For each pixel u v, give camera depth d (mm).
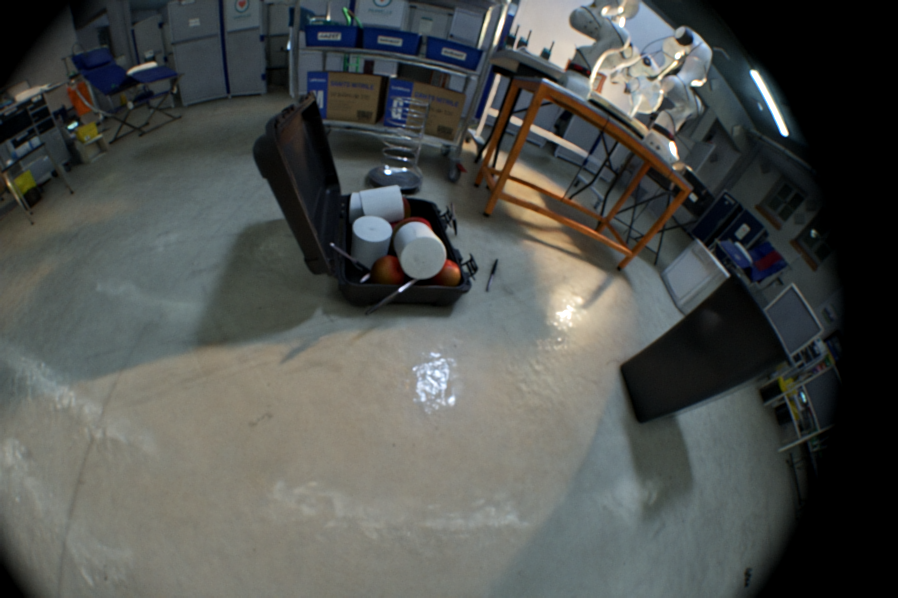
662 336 511
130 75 982
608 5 268
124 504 263
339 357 545
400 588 302
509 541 365
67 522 177
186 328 510
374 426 472
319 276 670
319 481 396
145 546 235
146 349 454
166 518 282
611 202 2174
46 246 546
